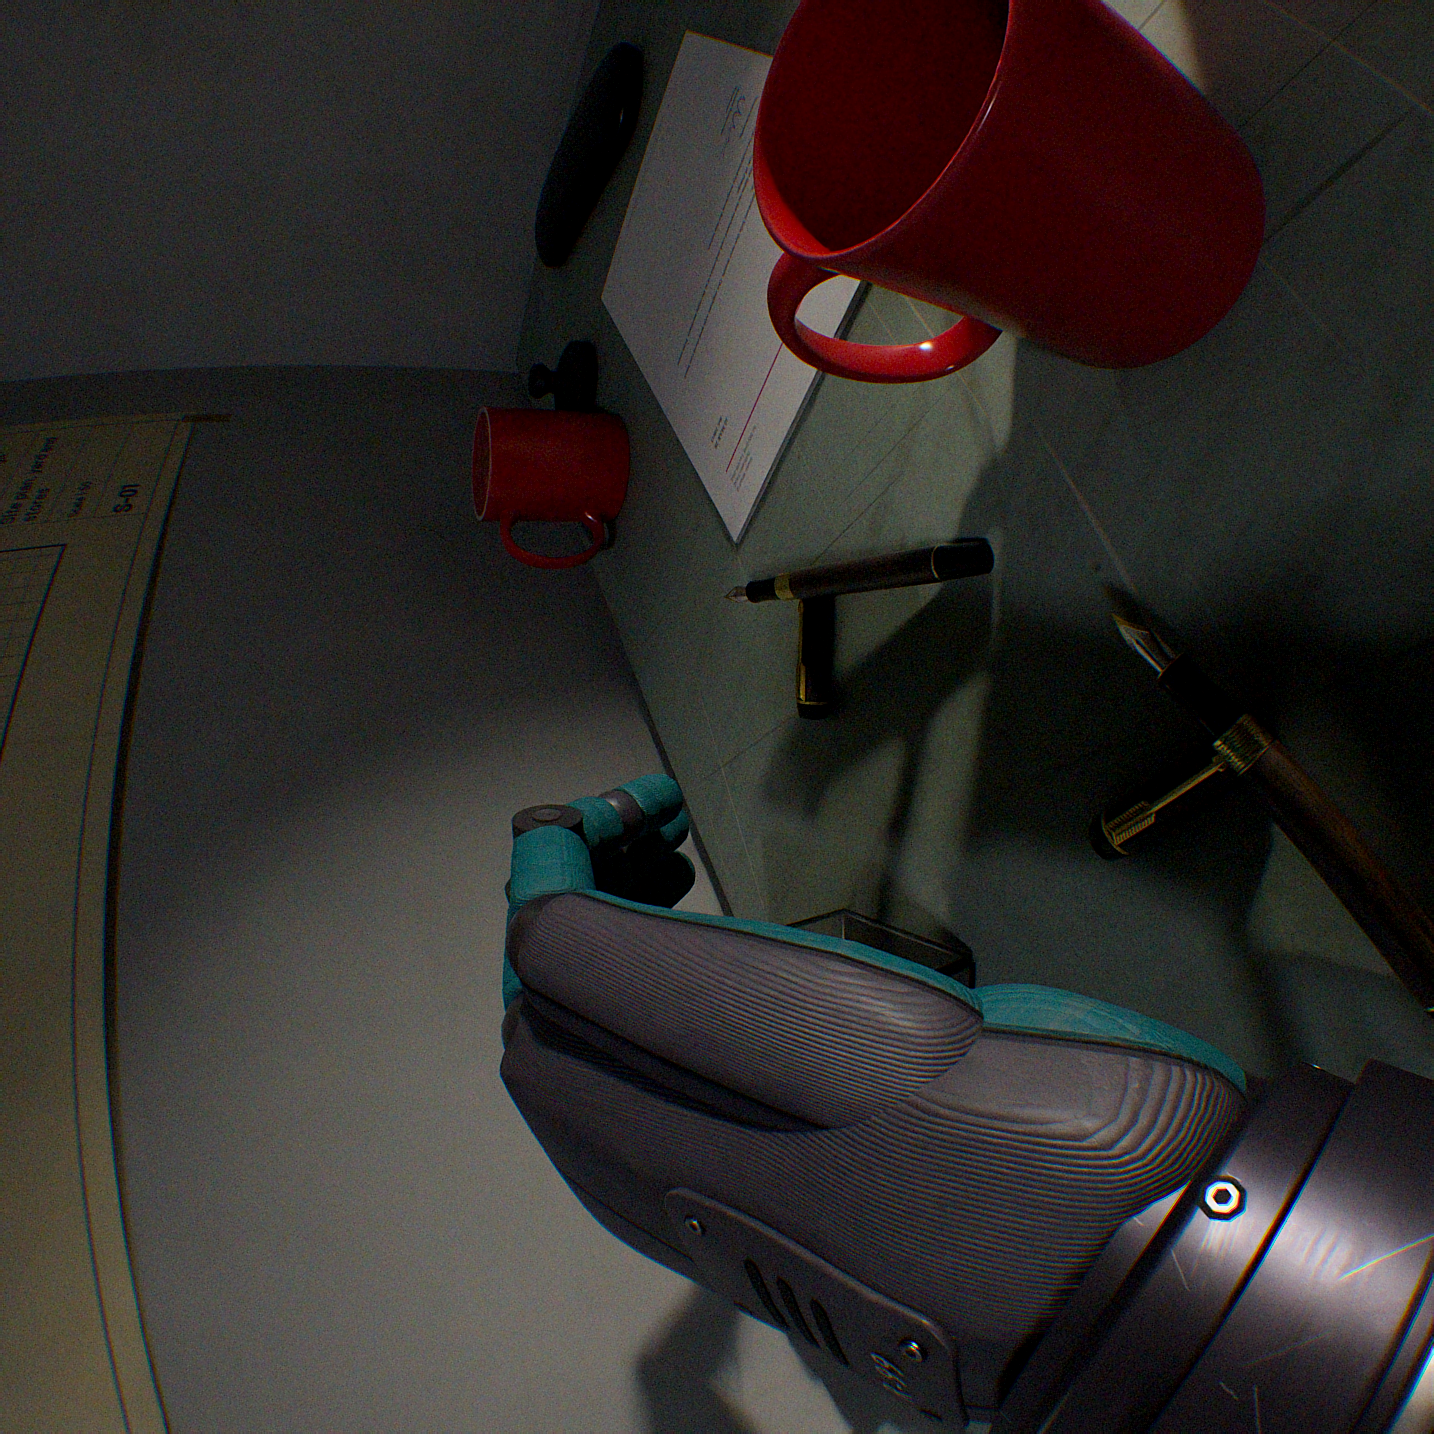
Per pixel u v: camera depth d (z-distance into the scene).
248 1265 0.211
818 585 0.258
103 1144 0.213
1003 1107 0.056
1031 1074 0.059
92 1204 0.195
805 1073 0.067
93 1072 0.230
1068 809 0.195
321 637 0.444
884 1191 0.059
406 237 0.611
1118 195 0.098
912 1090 0.062
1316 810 0.114
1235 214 0.110
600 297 0.499
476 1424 0.200
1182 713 0.160
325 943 0.320
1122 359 0.152
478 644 0.489
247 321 0.600
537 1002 0.090
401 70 0.474
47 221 0.414
